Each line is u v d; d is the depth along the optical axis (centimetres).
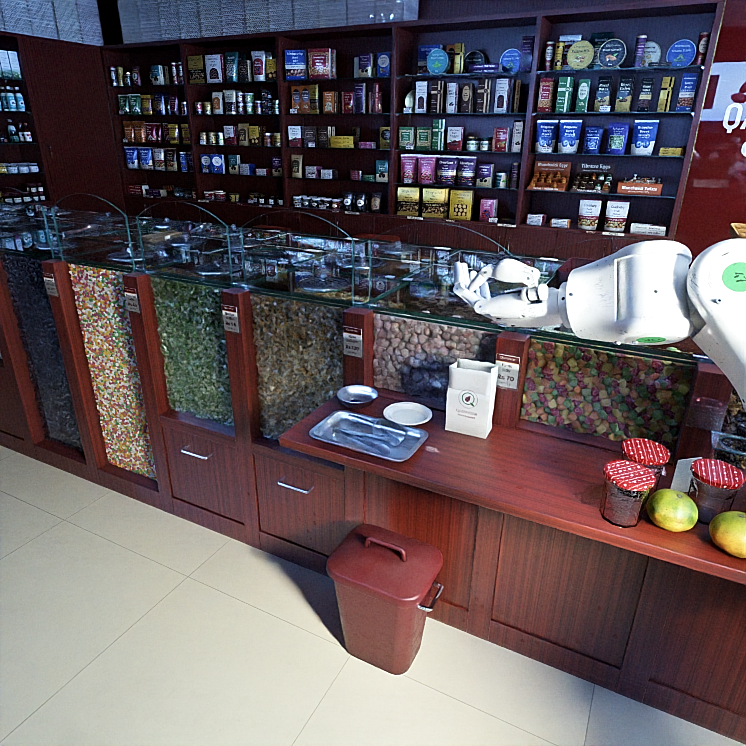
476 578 154.8
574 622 145.8
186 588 178.5
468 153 508.1
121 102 637.7
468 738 135.1
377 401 146.0
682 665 135.6
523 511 105.2
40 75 566.2
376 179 522.5
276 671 151.3
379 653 148.9
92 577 182.4
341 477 165.2
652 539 97.1
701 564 92.9
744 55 370.1
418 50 485.7
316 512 176.2
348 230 551.6
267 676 149.9
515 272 63.4
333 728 137.0
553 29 444.8
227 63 554.6
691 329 56.4
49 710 140.5
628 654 140.6
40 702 142.4
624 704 143.6
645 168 448.7
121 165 662.7
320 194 592.6
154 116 658.3
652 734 136.5
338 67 536.0
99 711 140.4
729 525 91.9
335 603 173.4
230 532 199.7
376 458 120.4
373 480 160.8
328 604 173.0
